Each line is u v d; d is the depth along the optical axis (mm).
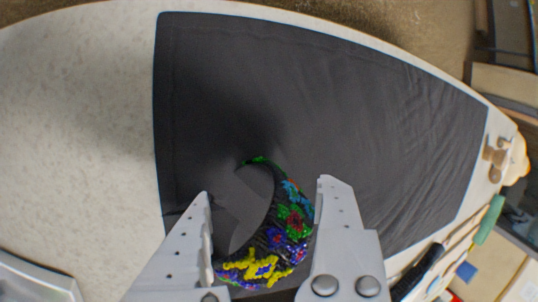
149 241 131
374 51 136
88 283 125
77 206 107
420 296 481
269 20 109
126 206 118
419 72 157
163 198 123
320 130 142
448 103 188
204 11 98
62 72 82
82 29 78
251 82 118
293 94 128
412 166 193
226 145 126
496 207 448
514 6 866
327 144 148
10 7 343
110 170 109
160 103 106
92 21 79
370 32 932
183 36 99
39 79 76
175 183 123
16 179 84
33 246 99
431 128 187
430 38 1080
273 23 110
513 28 1018
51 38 72
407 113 166
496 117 284
